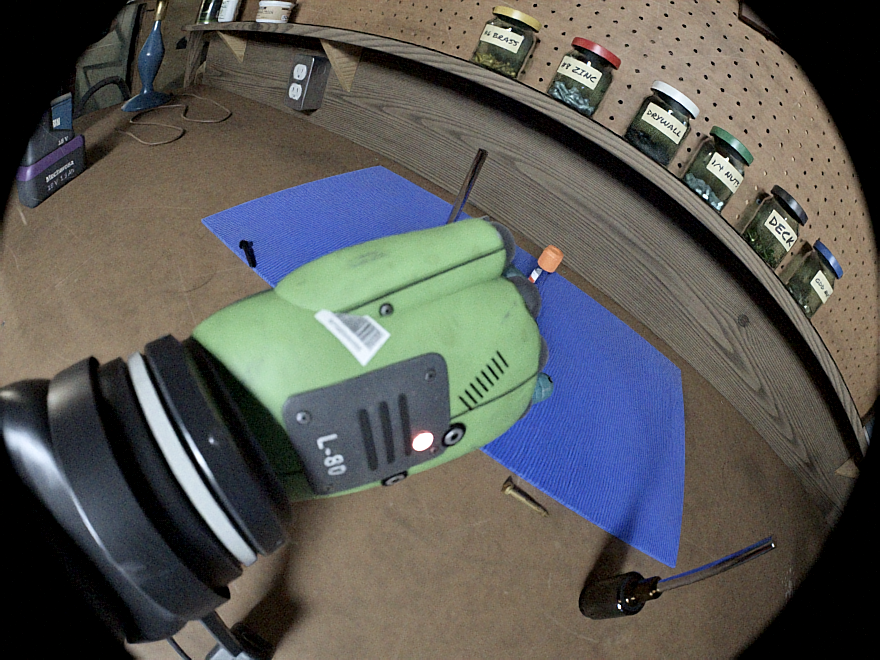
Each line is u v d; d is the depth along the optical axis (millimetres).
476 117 414
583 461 234
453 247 86
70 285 163
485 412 98
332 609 122
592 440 252
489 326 90
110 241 208
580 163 381
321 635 110
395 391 77
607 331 377
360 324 76
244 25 370
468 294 90
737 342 364
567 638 136
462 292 90
